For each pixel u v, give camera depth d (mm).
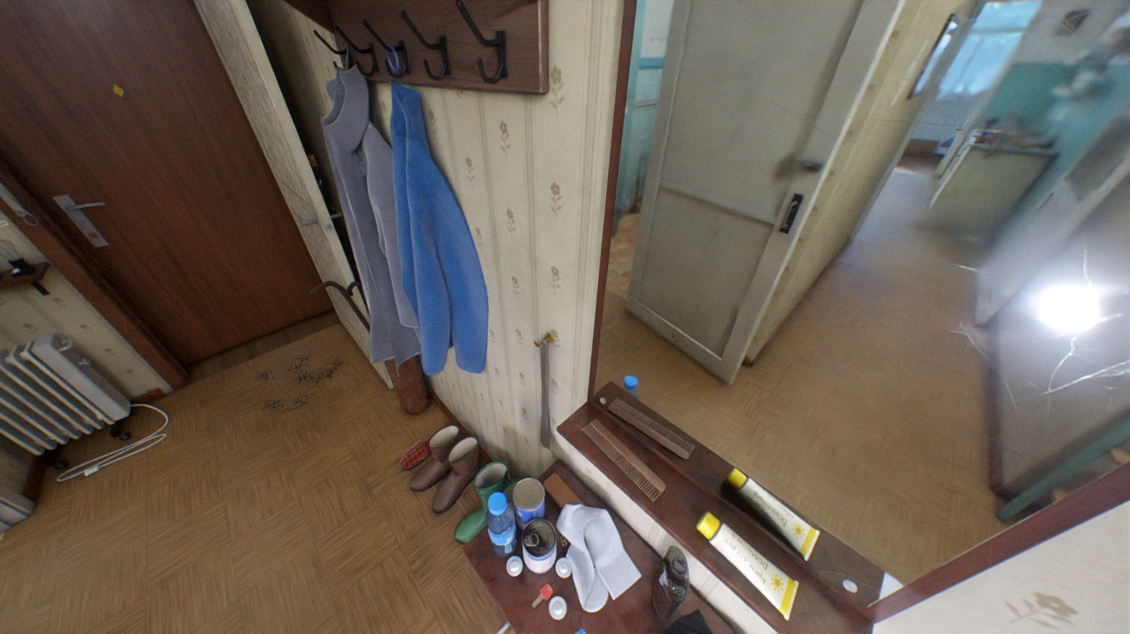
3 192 1378
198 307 2118
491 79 517
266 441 1765
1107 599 290
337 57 1022
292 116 1752
